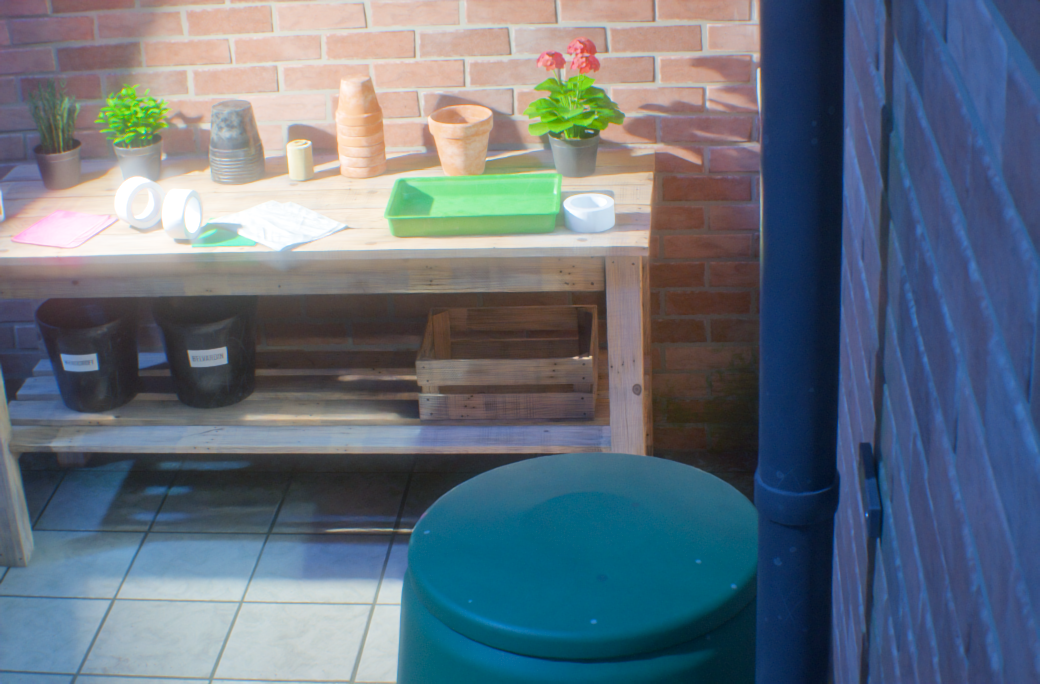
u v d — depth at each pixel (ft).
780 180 4.853
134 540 14.755
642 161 14.280
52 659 13.239
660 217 14.826
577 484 7.503
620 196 13.610
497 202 13.569
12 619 13.740
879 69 5.172
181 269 13.226
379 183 14.104
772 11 4.672
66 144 14.336
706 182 14.664
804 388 5.085
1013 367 2.955
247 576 14.203
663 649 6.691
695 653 6.727
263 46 14.465
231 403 14.496
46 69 14.677
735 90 14.320
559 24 14.216
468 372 13.871
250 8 14.337
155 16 14.425
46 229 13.547
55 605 13.906
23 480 15.741
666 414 15.584
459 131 13.849
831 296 4.996
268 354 15.333
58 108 14.819
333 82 14.554
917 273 4.304
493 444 13.737
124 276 13.285
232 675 12.998
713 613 6.736
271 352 15.366
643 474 7.587
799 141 4.784
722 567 6.933
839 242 4.961
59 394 14.844
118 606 13.870
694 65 14.259
